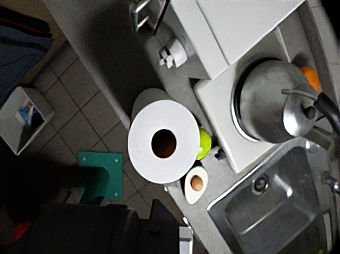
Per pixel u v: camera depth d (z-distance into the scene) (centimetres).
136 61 49.6
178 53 30.0
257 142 49.8
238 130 48.4
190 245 11.7
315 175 60.3
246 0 23.4
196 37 24.7
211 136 55.5
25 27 62.8
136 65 49.8
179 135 30.9
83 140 147.9
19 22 61.7
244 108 43.0
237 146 49.9
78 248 7.5
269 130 38.9
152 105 29.5
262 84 38.1
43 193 149.6
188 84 51.5
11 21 53.9
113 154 150.3
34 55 77.5
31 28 66.4
